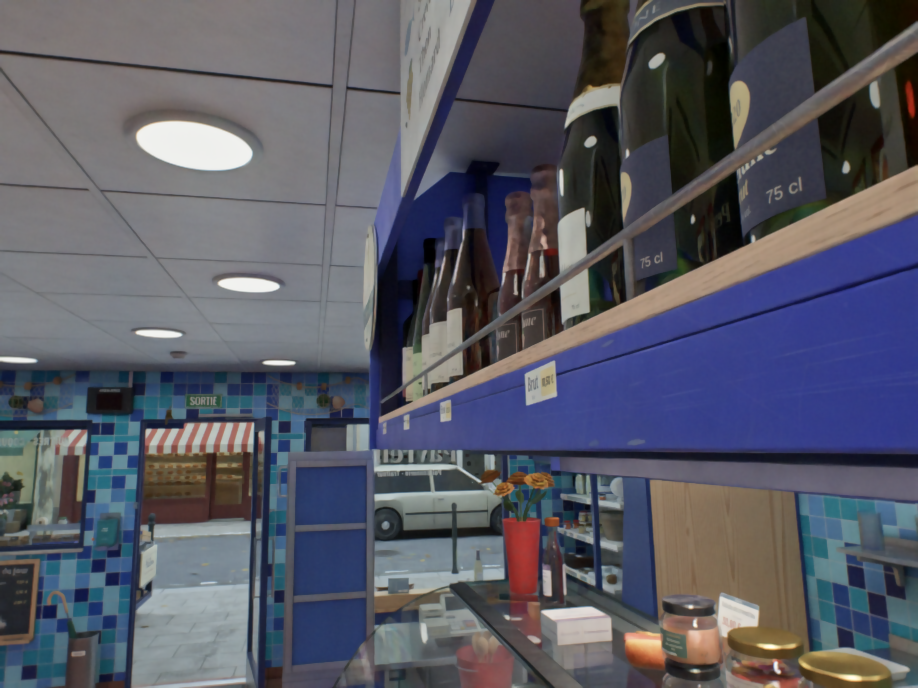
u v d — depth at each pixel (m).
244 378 5.494
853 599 3.150
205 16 0.993
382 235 1.216
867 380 0.162
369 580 2.869
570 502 5.958
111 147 1.413
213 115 1.285
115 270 2.370
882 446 0.157
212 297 2.813
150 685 5.078
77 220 1.853
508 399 0.459
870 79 0.172
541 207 0.703
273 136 1.375
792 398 0.187
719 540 3.371
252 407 5.472
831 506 3.293
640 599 3.362
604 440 0.307
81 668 4.691
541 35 1.052
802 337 0.184
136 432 5.243
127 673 4.963
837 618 3.244
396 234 1.112
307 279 2.542
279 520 5.377
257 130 1.348
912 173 0.153
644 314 0.276
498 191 1.575
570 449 0.349
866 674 0.566
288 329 3.596
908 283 0.151
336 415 5.615
